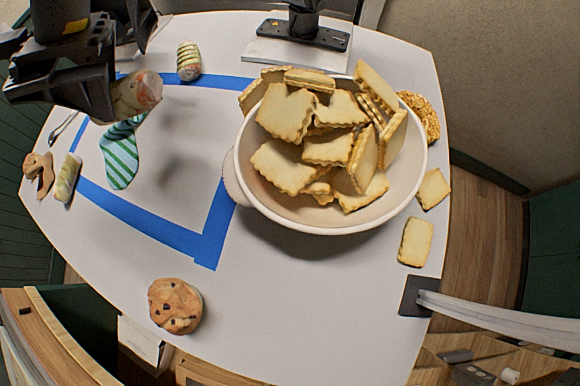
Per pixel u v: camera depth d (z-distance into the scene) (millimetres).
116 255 257
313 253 255
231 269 252
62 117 368
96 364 145
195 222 271
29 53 52
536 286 548
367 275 243
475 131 720
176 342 218
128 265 252
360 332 219
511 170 786
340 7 541
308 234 263
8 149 417
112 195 287
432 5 356
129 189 290
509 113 509
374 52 364
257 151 223
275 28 361
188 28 420
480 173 963
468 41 390
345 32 354
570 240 371
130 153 306
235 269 252
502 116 547
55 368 82
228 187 202
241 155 212
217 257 256
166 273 250
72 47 80
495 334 580
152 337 358
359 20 544
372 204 232
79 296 292
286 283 245
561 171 482
